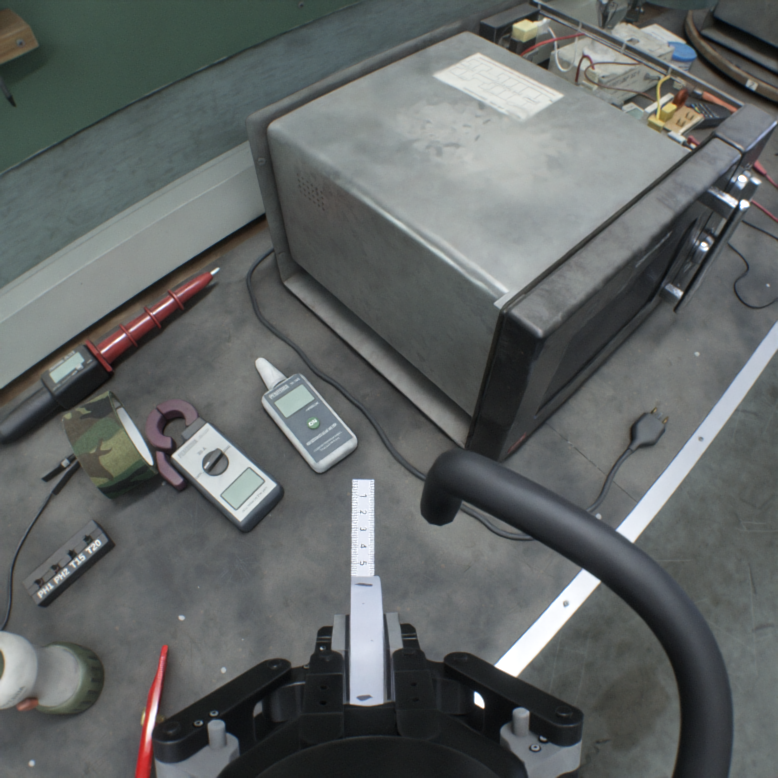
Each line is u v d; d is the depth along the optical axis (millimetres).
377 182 531
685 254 675
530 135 572
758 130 574
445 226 502
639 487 661
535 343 433
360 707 169
